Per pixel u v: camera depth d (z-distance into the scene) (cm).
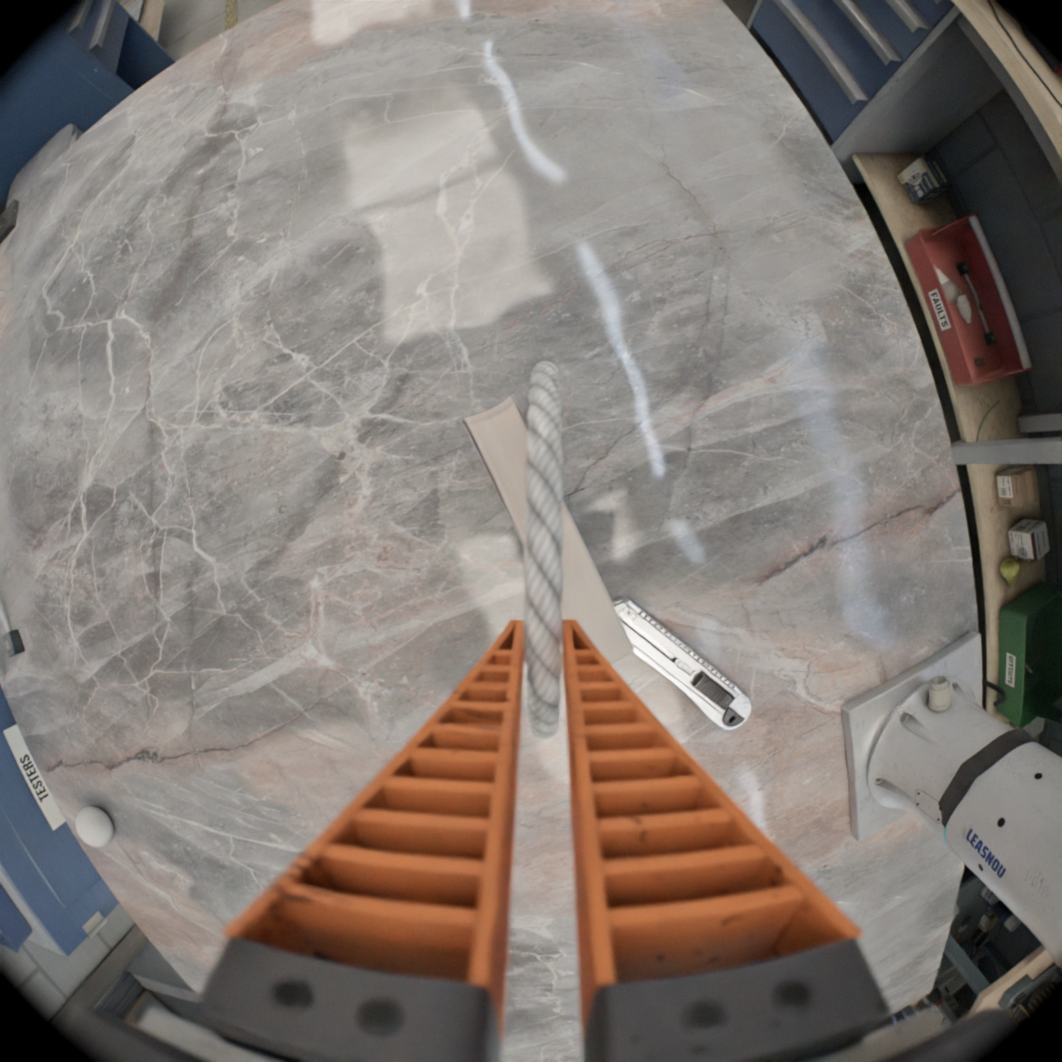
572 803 8.8
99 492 42.3
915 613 41.2
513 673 11.4
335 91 38.0
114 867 47.6
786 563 41.1
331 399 40.9
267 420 41.2
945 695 35.8
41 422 41.9
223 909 47.0
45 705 45.3
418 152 38.7
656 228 38.9
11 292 40.5
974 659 39.6
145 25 87.9
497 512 41.4
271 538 42.1
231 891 46.5
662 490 40.9
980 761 28.0
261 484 41.7
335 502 41.7
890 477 40.2
